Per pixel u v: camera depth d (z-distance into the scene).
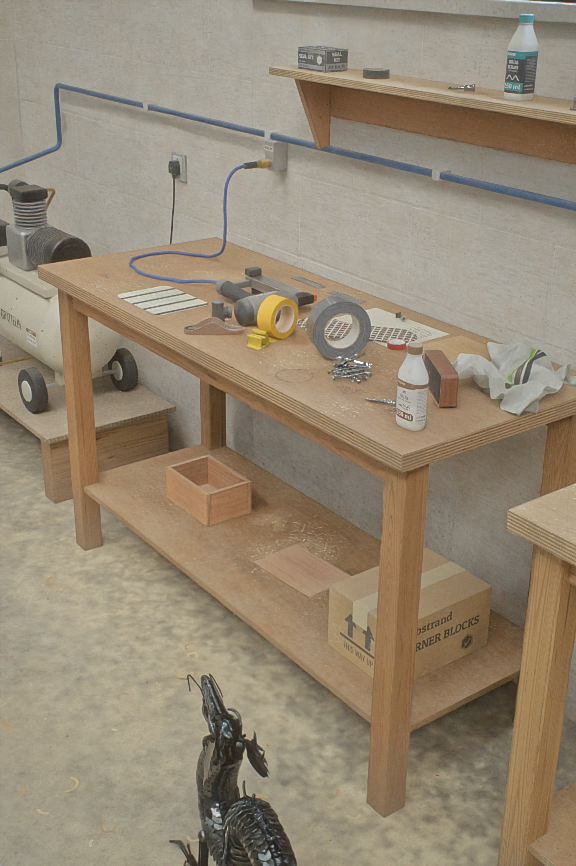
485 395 2.201
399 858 2.243
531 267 2.411
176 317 2.629
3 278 3.846
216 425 3.489
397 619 2.138
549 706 1.867
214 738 2.007
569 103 2.173
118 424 3.637
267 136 3.004
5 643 2.905
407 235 2.707
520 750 1.932
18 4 4.133
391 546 2.095
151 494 3.223
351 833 2.303
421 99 2.338
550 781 1.958
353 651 2.466
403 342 2.457
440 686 2.408
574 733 2.607
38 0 3.995
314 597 2.728
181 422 3.878
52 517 3.541
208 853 2.126
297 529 3.043
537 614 1.817
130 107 3.646
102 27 3.670
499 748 2.554
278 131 3.011
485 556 2.754
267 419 3.420
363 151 2.765
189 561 2.878
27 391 3.648
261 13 2.966
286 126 2.994
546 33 2.234
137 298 2.758
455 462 2.762
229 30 3.101
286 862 1.802
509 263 2.459
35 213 3.719
